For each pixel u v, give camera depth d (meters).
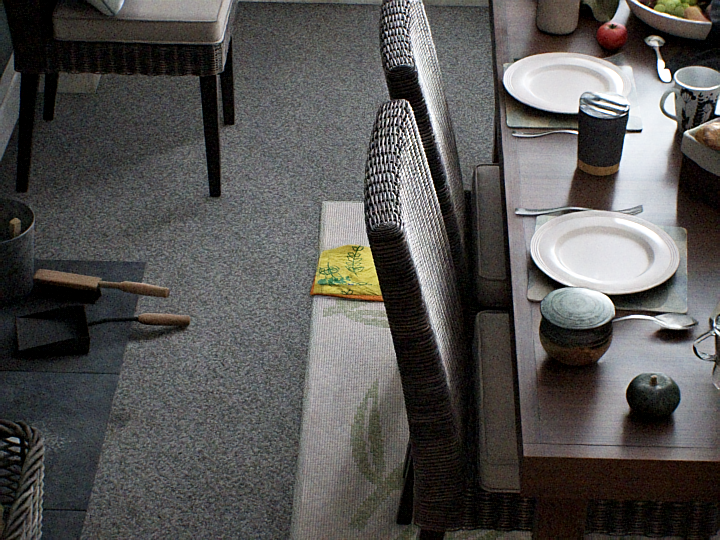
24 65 4.082
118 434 3.537
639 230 2.740
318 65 4.885
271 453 3.491
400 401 3.626
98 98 4.717
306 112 4.659
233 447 3.506
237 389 3.663
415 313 2.573
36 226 4.183
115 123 4.603
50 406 3.603
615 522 2.771
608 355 2.503
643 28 3.381
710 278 2.668
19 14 4.012
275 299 3.937
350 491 3.391
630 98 3.135
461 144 4.523
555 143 3.008
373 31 5.064
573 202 2.848
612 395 2.426
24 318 3.813
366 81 4.808
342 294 3.935
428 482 2.739
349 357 3.751
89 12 4.037
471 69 4.871
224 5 4.108
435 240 2.871
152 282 3.990
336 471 3.440
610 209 2.831
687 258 2.713
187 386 3.670
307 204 4.274
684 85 2.975
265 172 4.399
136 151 4.482
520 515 2.772
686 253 2.716
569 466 2.324
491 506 2.773
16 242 3.816
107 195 4.303
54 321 3.826
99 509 3.350
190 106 4.683
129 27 4.030
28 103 4.163
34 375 3.690
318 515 3.334
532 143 3.007
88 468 3.442
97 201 4.279
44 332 3.783
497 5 3.462
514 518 2.780
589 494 2.351
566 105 3.079
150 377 3.695
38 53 4.064
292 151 4.487
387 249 2.524
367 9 5.186
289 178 4.376
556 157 2.968
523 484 2.345
